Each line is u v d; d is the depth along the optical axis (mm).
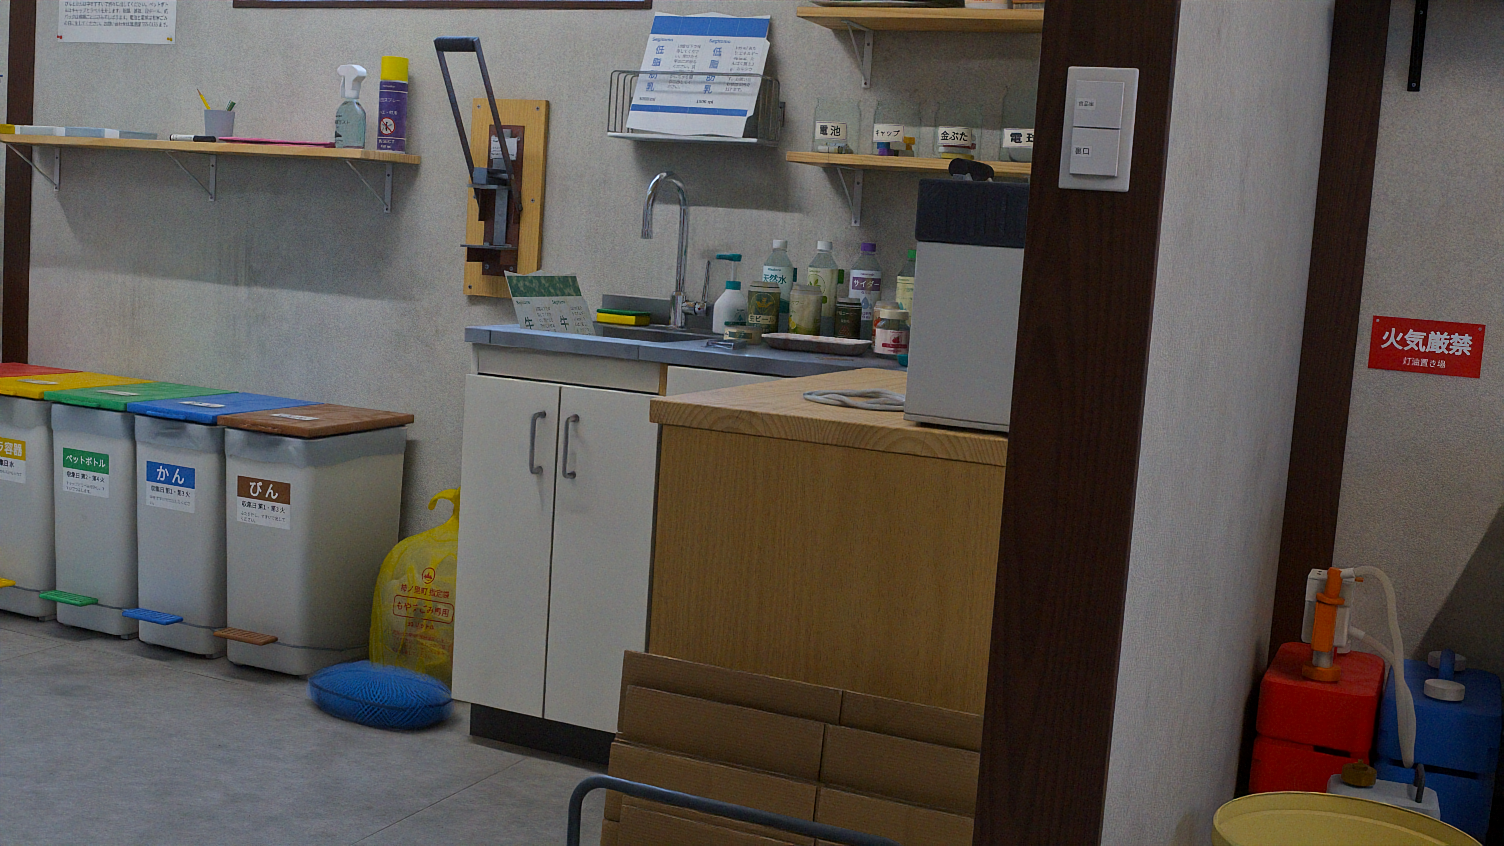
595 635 3154
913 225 3412
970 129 3208
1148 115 1583
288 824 2817
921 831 1919
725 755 2048
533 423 3133
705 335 3462
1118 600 1633
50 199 4402
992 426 1980
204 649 3763
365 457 3768
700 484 2122
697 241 3618
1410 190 3012
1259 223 2342
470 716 3374
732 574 2113
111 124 4291
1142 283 1599
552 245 3769
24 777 2938
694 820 2028
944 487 1987
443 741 3324
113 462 3817
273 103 4065
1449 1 2957
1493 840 3037
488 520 3233
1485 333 2979
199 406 3791
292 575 3628
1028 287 1645
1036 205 1635
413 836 2807
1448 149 2979
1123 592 1634
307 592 3636
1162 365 1730
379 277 3974
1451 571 3035
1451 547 3032
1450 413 3015
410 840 2788
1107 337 1617
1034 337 1647
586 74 3698
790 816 1986
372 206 3966
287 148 3773
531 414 3173
